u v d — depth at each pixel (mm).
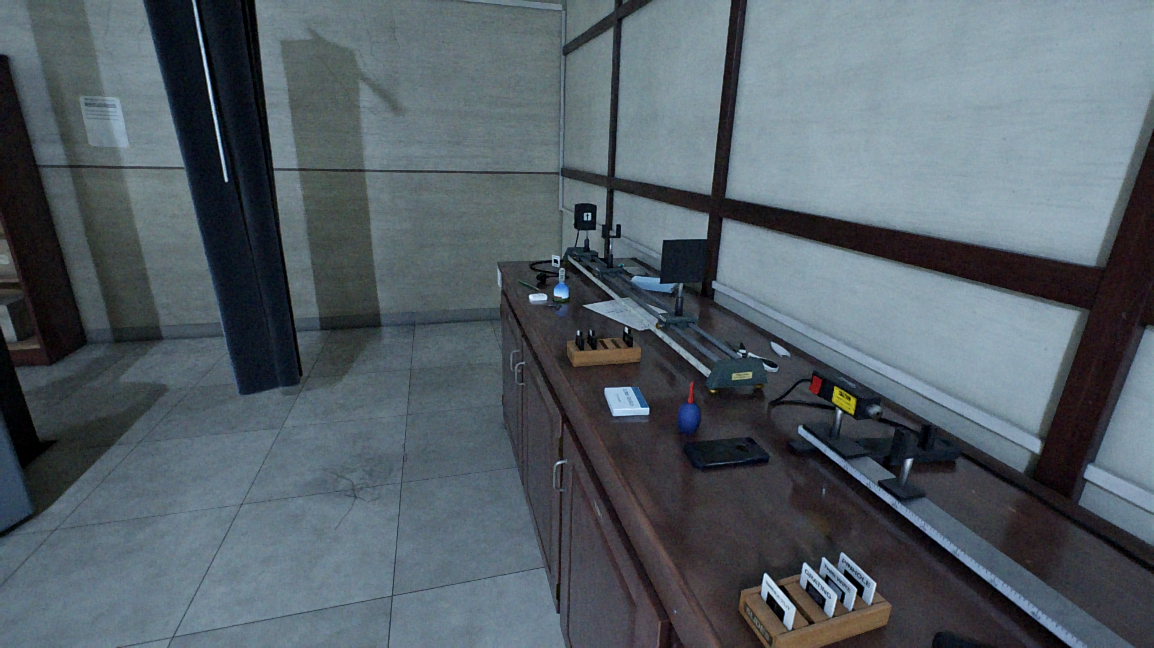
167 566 1739
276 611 1585
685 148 2103
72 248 3374
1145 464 772
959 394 1044
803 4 1407
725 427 1025
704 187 1974
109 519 1944
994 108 948
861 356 1262
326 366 3308
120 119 3238
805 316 1470
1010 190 930
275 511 2010
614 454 924
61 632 1499
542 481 1598
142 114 3261
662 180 2330
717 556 698
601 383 1201
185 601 1610
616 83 2783
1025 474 933
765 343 1481
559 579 1462
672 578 675
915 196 1114
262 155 2195
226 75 2053
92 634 1496
